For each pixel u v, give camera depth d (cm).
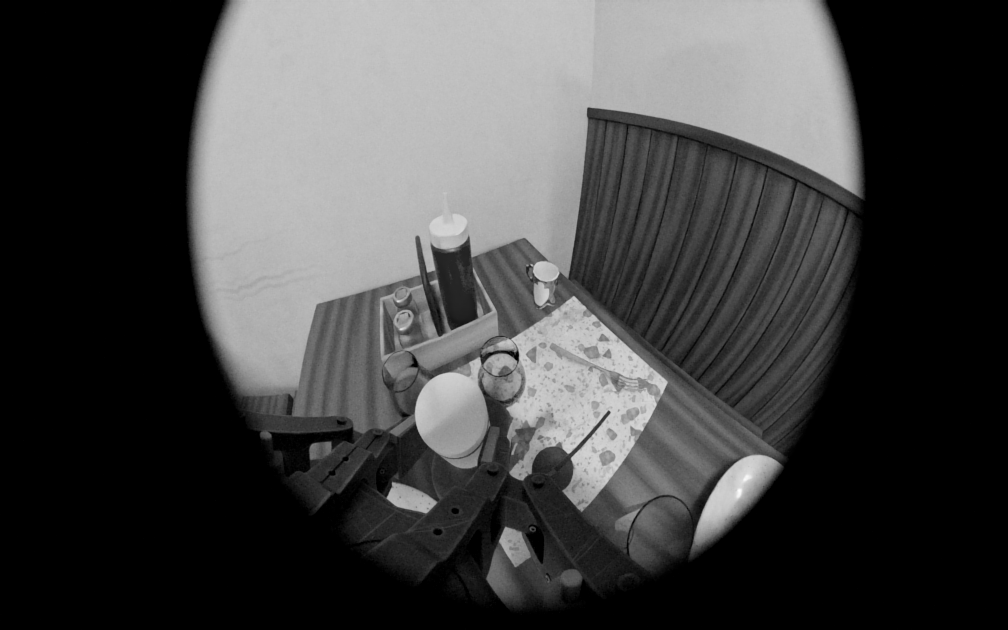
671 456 13.4
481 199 56.8
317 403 13.5
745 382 25.5
